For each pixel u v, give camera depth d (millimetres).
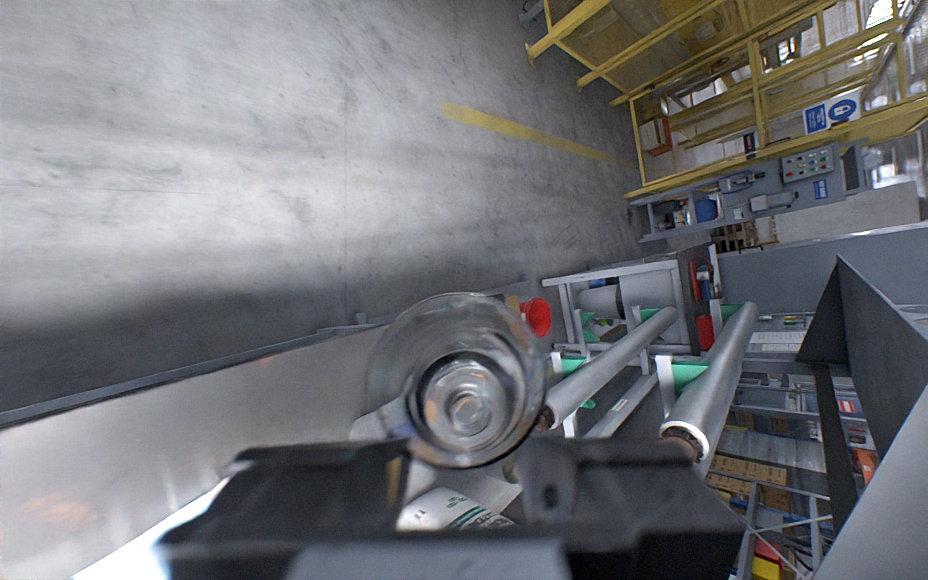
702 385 663
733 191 2993
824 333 1193
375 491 90
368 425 402
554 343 2270
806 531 4467
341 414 382
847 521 407
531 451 119
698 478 66
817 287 1892
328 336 1039
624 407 1181
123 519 258
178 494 281
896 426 551
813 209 7493
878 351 624
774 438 5073
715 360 777
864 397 885
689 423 543
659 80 3134
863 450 4526
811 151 2566
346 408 387
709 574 60
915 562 373
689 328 1636
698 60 2905
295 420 348
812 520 2159
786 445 4865
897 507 375
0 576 218
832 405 941
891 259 1685
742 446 5037
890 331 513
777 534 2257
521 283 2029
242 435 315
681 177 3157
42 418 235
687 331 1678
